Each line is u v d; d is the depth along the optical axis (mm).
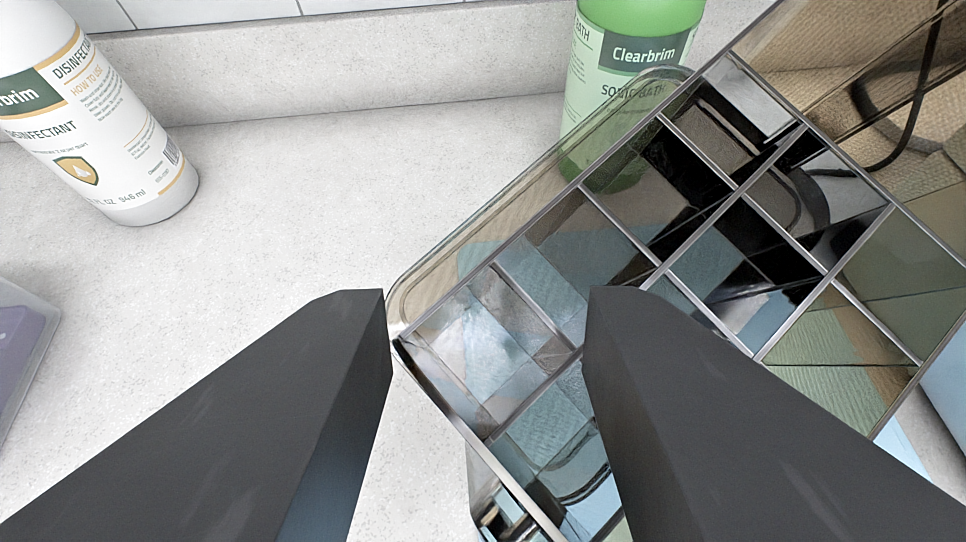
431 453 300
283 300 368
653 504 65
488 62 462
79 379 336
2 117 307
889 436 295
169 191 405
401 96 485
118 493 56
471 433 82
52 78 302
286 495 55
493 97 498
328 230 406
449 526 277
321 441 64
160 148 388
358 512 283
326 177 442
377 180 437
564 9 424
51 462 304
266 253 394
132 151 364
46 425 318
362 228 406
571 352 113
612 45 300
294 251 394
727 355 80
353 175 442
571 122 375
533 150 453
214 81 449
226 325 357
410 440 305
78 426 317
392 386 326
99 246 404
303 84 462
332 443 69
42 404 326
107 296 375
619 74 314
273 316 360
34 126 315
